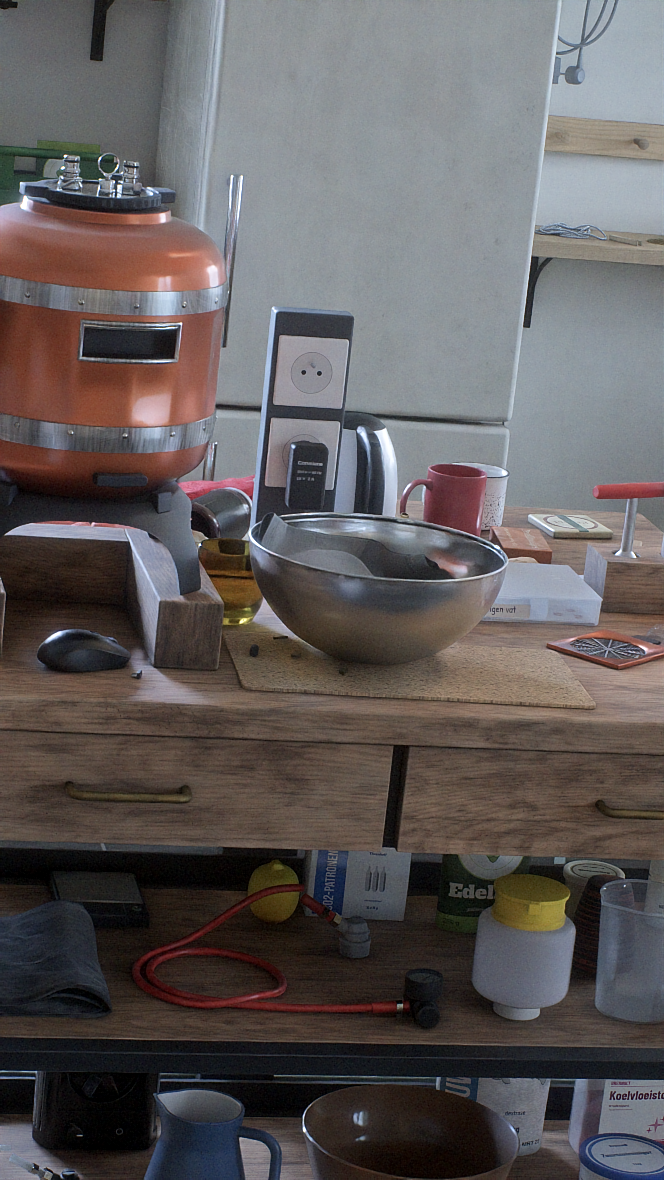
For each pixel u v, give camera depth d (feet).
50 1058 10.255
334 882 11.702
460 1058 10.555
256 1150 11.908
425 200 17.232
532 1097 12.063
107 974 10.954
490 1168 11.559
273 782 10.135
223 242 17.074
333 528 11.048
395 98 17.036
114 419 10.077
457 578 10.939
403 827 10.271
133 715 9.931
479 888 11.703
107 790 10.029
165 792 10.070
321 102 16.961
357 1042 10.592
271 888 11.267
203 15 17.328
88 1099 11.716
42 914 11.161
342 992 11.019
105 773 10.011
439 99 17.086
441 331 17.464
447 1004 11.011
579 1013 11.057
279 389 11.643
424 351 17.477
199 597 10.336
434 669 10.611
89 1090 11.719
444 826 10.299
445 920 11.729
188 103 17.710
